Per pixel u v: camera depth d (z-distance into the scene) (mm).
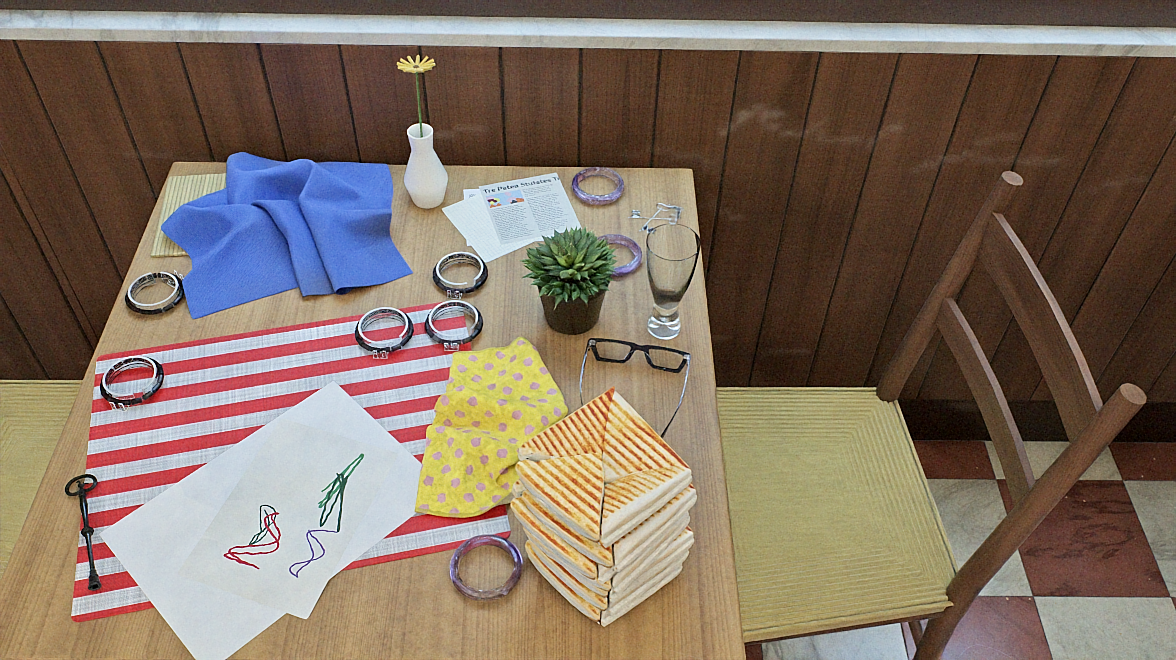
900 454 1513
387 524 1093
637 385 1227
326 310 1299
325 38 1402
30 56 1423
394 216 1417
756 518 1437
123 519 1091
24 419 1525
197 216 1342
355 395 1208
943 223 1656
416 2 1406
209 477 1128
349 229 1355
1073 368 1147
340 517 1097
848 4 1409
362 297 1315
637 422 969
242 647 1002
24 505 1429
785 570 1383
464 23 1413
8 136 1525
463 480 1109
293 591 1040
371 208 1425
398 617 1025
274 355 1246
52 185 1594
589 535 906
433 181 1393
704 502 1121
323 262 1325
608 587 955
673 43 1409
